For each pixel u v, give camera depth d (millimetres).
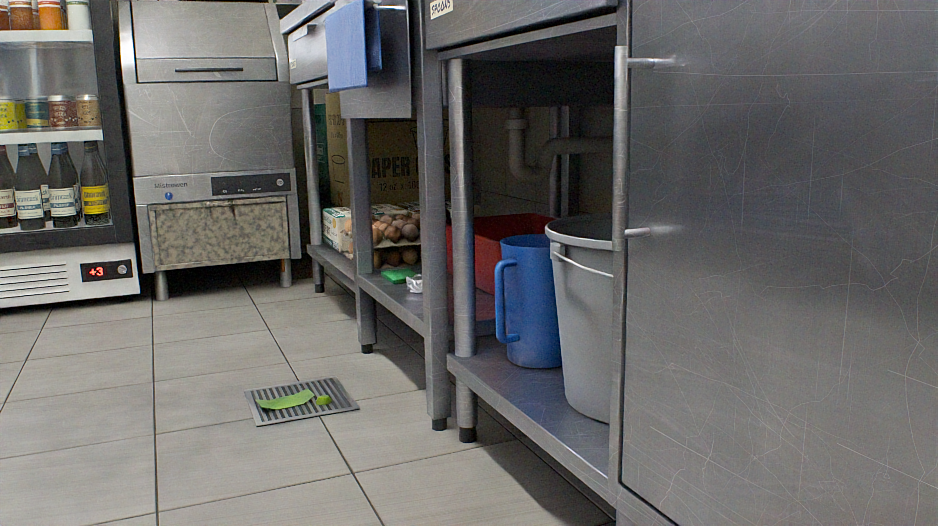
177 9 2311
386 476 1172
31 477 1177
